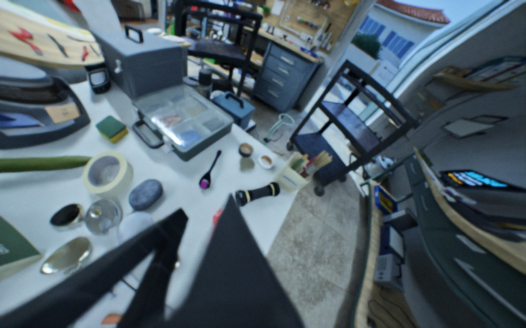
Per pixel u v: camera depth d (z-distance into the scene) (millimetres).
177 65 405
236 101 721
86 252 157
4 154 200
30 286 136
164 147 313
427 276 733
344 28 1272
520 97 891
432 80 997
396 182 1717
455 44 879
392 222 1069
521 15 778
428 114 1140
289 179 347
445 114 1064
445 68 905
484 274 417
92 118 314
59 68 328
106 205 208
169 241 62
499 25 798
